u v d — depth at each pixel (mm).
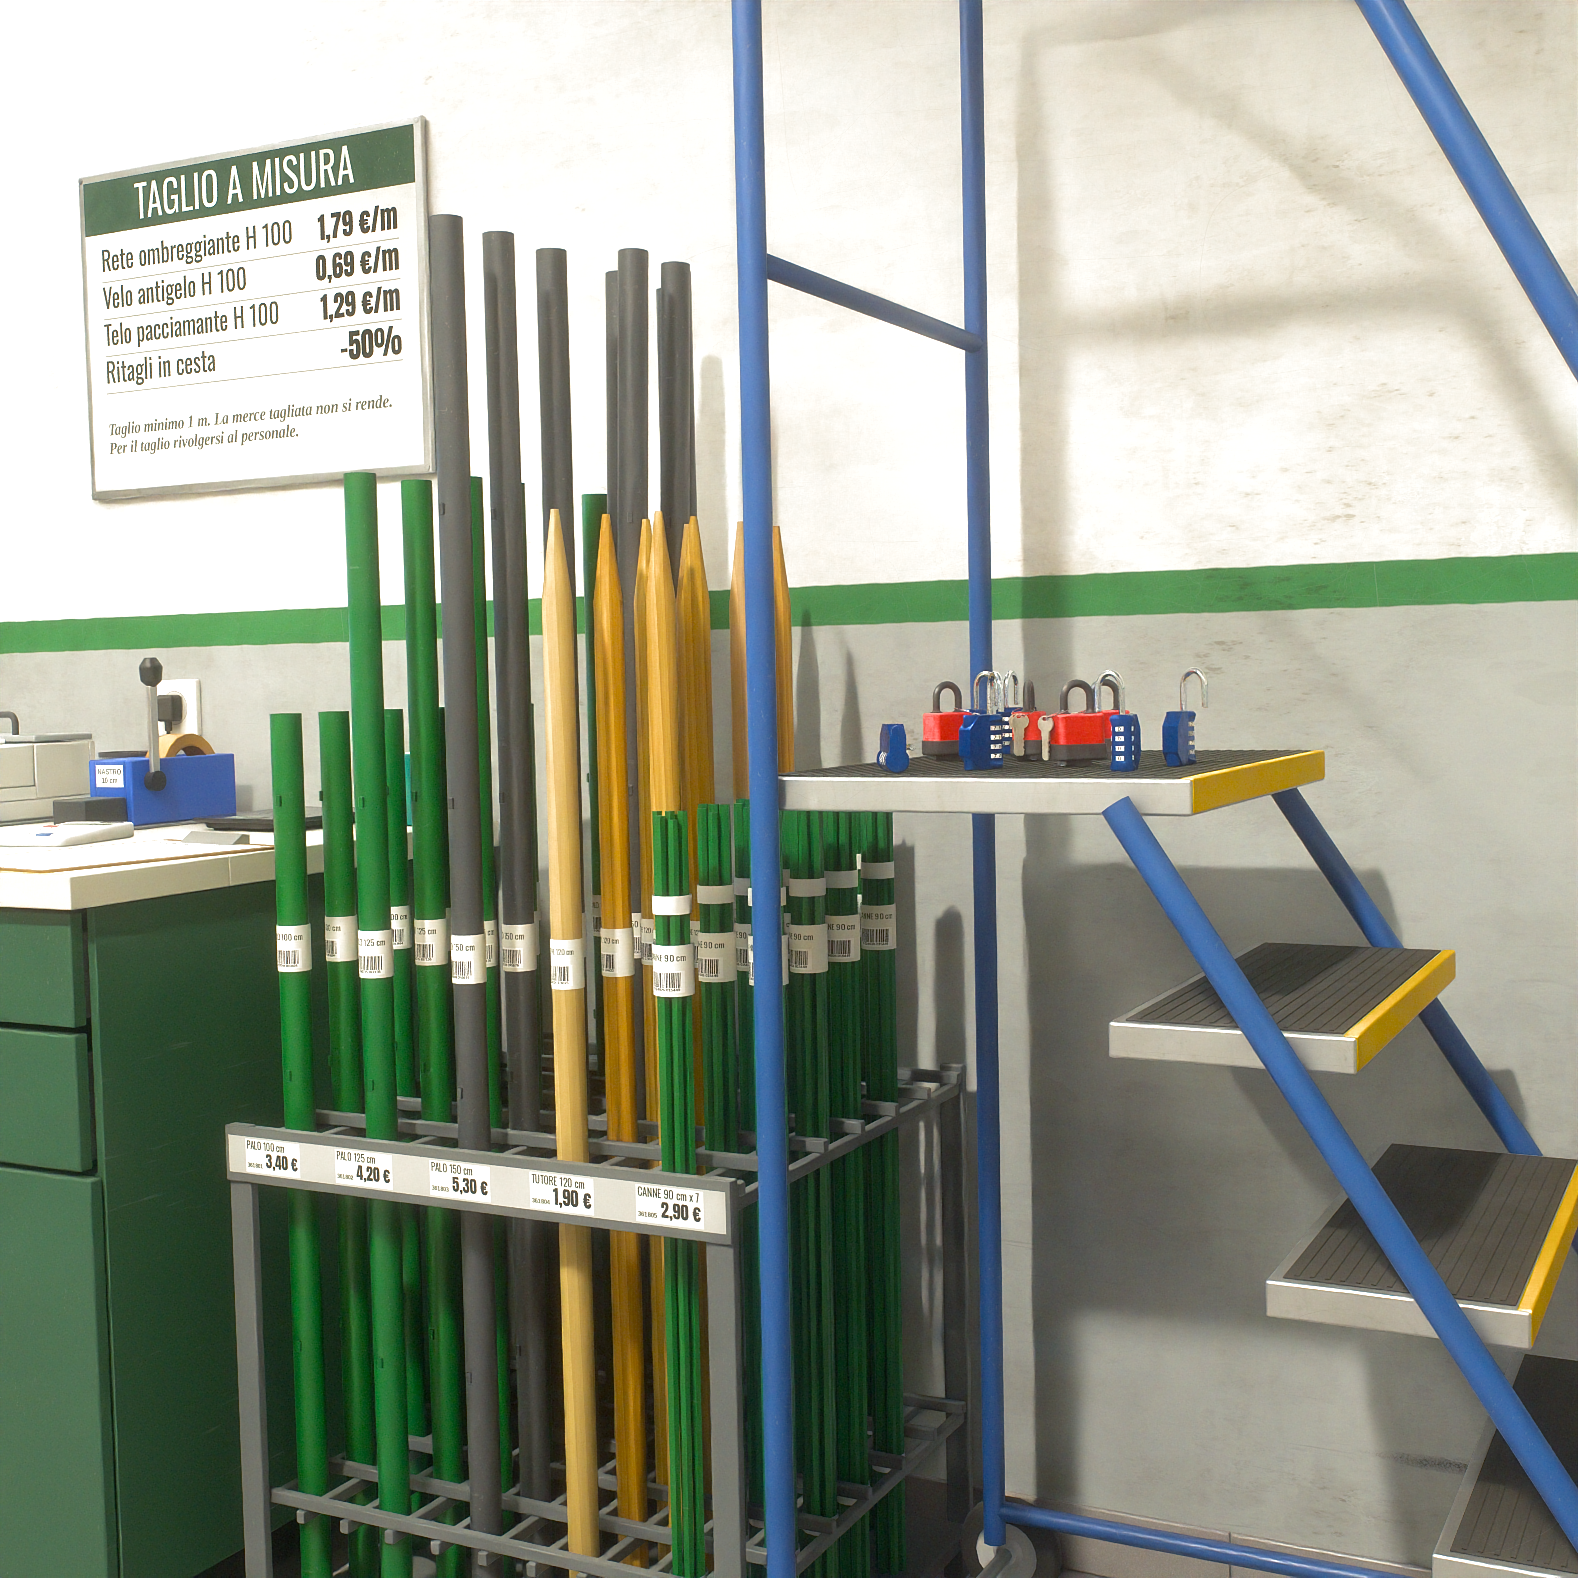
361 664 2051
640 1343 2076
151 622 2968
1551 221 2037
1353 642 2156
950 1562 2357
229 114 2836
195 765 2759
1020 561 2327
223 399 2856
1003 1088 2379
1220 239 2195
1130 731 1664
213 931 2205
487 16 2623
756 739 1716
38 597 3073
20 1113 2091
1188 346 2219
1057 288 2285
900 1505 2247
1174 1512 2313
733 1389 1843
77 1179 2060
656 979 1914
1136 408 2251
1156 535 2250
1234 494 2206
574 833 1964
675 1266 1953
